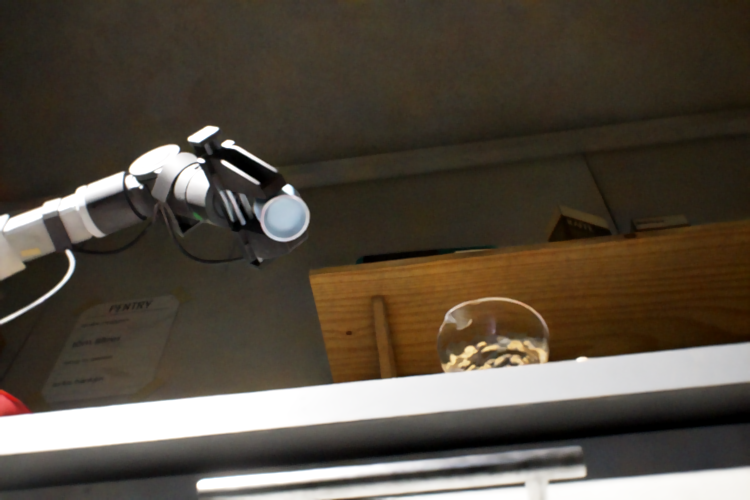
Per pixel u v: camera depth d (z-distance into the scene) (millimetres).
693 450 391
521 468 343
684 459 387
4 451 433
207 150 761
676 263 1229
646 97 1930
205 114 1973
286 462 430
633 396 401
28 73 1925
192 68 1912
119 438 428
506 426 413
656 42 1859
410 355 1333
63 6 1839
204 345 1520
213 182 764
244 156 753
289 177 1990
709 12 1821
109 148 2026
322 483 351
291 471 417
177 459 430
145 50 1891
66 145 2024
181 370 1466
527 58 1884
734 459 382
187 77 1924
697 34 1848
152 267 1791
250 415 428
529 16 1833
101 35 1873
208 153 763
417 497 391
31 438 438
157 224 1960
